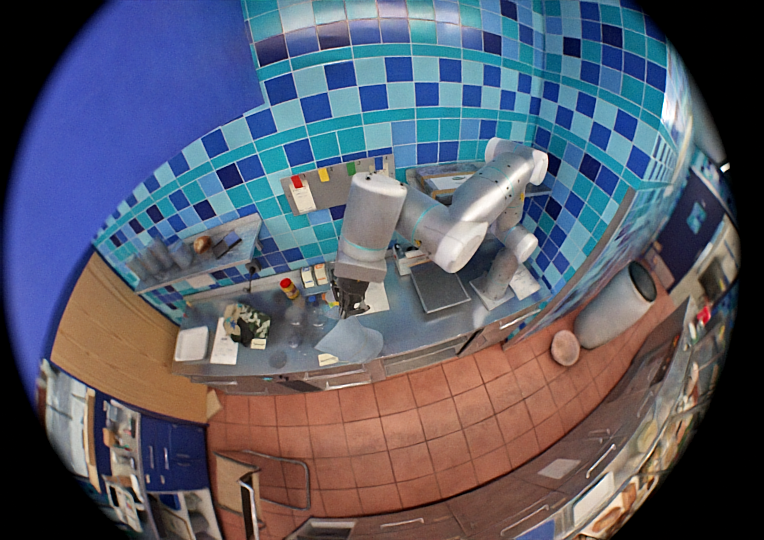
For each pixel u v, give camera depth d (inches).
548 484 15.18
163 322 49.34
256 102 19.37
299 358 36.06
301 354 36.59
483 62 21.45
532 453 34.18
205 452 40.25
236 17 10.07
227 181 29.55
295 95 22.98
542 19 11.81
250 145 26.56
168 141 6.60
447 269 13.91
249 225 35.45
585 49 9.18
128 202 23.60
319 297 44.80
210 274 43.60
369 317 40.60
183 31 4.32
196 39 5.98
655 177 11.47
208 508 20.57
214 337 39.76
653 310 43.19
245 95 16.13
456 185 30.25
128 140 3.91
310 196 34.79
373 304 42.41
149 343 39.95
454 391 56.14
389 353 35.30
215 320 42.95
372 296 43.70
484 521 14.05
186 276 28.75
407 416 53.16
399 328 38.31
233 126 23.52
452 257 12.97
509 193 14.63
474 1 12.74
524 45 17.57
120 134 3.35
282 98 22.81
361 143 30.67
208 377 36.97
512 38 17.02
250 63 16.52
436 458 42.23
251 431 50.44
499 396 51.46
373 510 31.67
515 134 31.98
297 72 20.52
